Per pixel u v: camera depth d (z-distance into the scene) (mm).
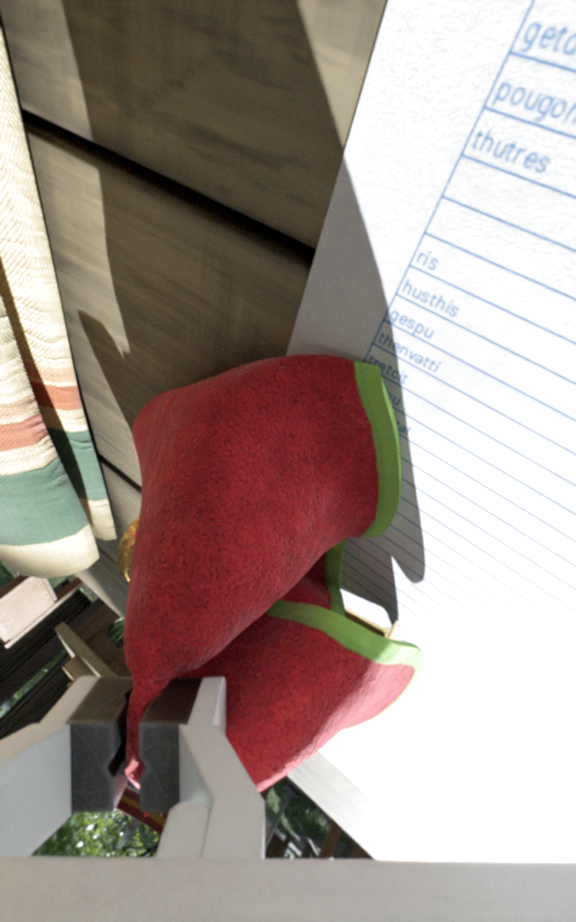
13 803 65
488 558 106
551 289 68
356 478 112
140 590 90
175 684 86
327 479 109
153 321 136
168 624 86
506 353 77
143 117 96
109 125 103
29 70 109
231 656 109
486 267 72
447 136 65
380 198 76
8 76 104
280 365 99
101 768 74
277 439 101
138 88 93
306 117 76
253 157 86
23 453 167
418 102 65
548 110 57
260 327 110
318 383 98
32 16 100
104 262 134
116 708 78
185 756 69
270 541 96
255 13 72
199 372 136
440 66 61
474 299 76
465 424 90
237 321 114
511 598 109
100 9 88
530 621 109
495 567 106
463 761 171
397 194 74
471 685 139
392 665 106
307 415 103
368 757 232
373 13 63
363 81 68
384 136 70
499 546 102
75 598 3439
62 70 103
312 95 74
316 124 76
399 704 177
